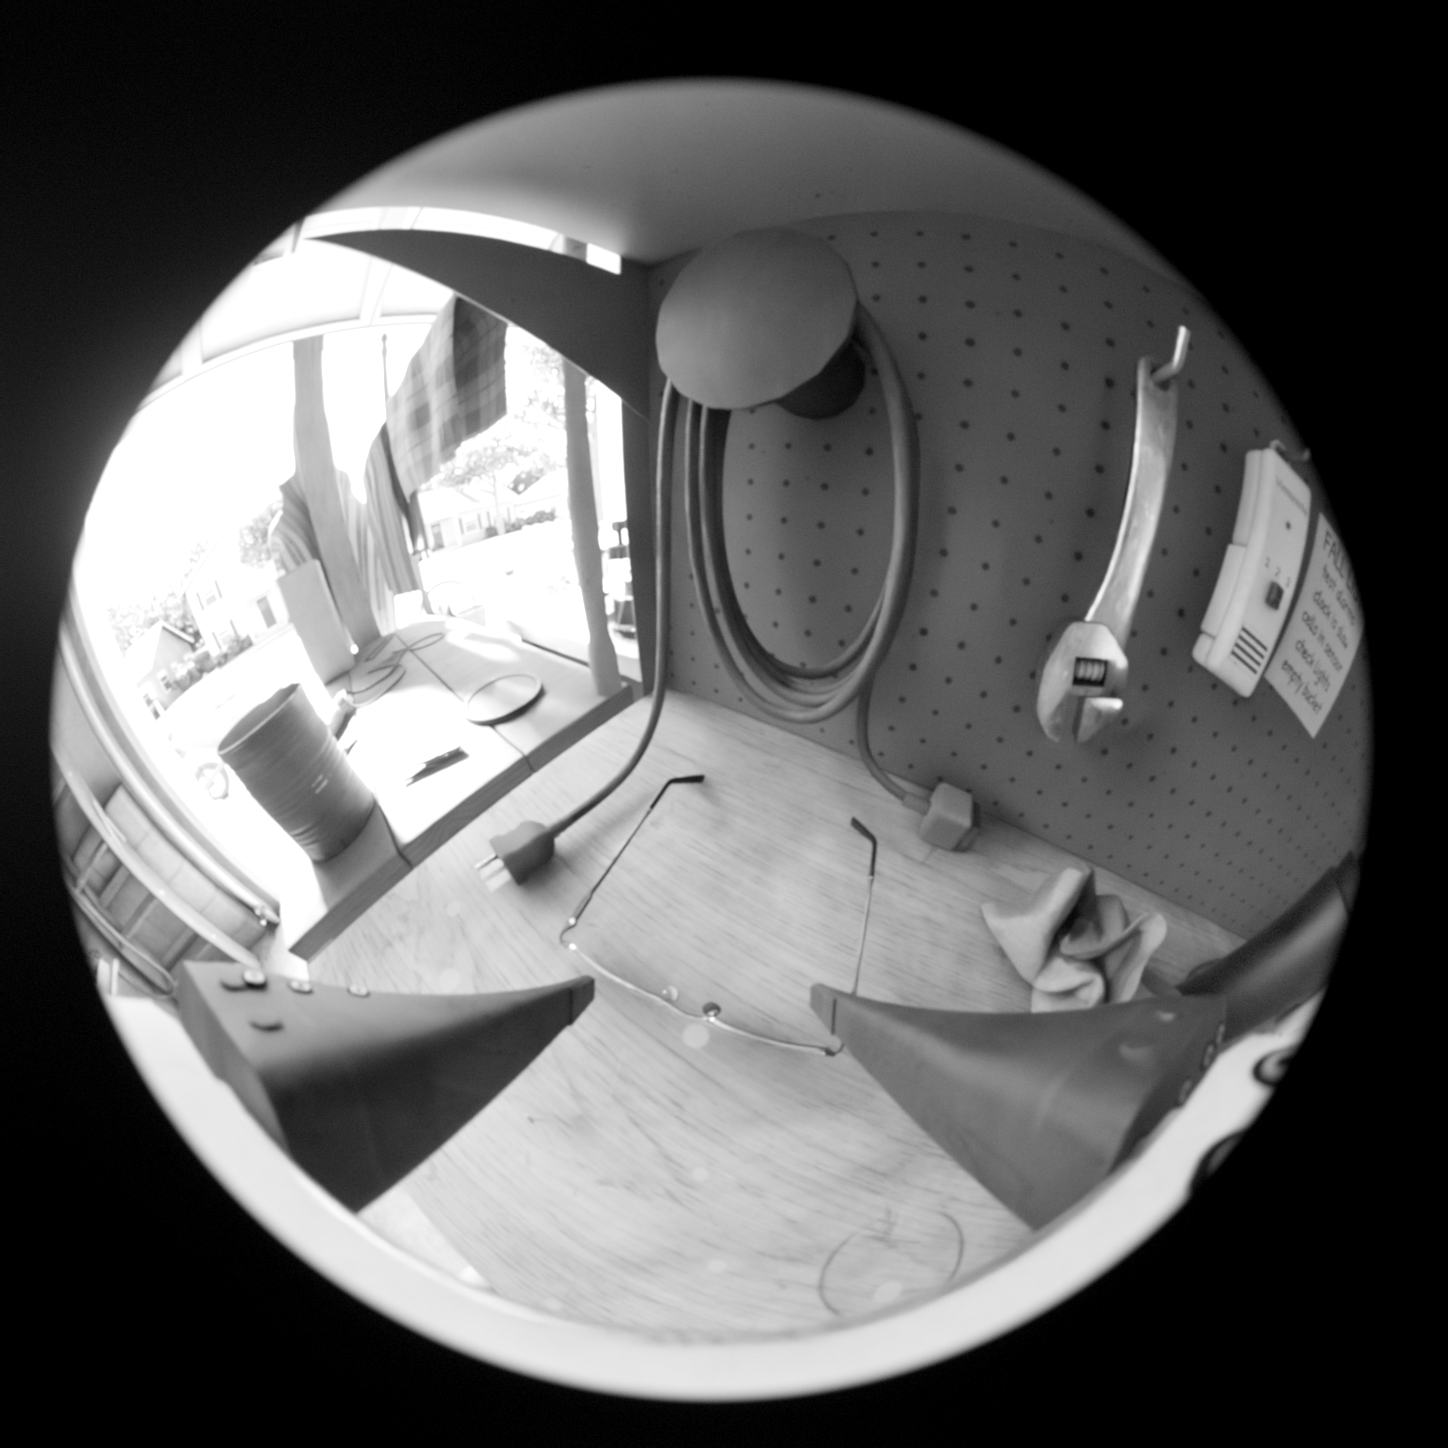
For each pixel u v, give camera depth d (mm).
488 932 152
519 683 392
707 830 217
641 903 177
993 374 75
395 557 420
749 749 278
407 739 316
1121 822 137
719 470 170
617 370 149
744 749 278
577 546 272
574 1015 77
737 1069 109
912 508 104
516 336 774
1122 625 83
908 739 230
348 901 163
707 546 193
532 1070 99
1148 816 119
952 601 164
